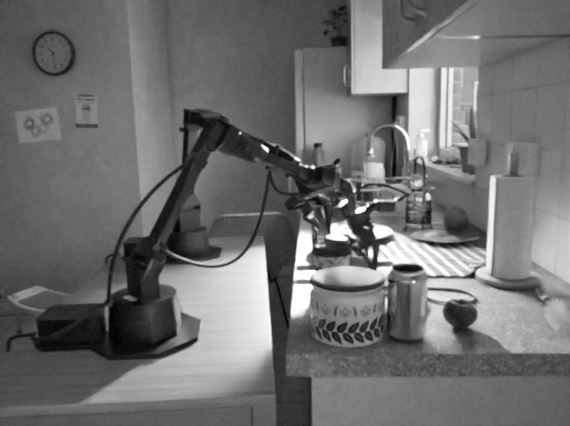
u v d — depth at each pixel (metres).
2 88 3.176
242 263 1.414
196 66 3.950
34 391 0.734
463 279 1.131
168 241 1.474
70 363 0.823
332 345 0.809
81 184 3.259
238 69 3.938
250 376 0.769
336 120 3.282
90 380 0.765
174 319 0.903
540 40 1.108
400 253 1.363
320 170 1.084
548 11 0.814
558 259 1.121
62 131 3.204
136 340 0.869
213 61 3.937
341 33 3.852
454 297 1.016
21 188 3.284
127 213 3.277
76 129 3.198
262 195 4.102
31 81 3.159
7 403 0.701
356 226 1.168
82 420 0.704
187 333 0.915
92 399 0.710
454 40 1.093
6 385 0.752
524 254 1.064
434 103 2.845
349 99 3.254
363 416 0.794
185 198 0.924
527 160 1.205
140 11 3.287
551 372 0.764
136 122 3.193
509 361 0.764
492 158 1.528
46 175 3.260
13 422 0.698
